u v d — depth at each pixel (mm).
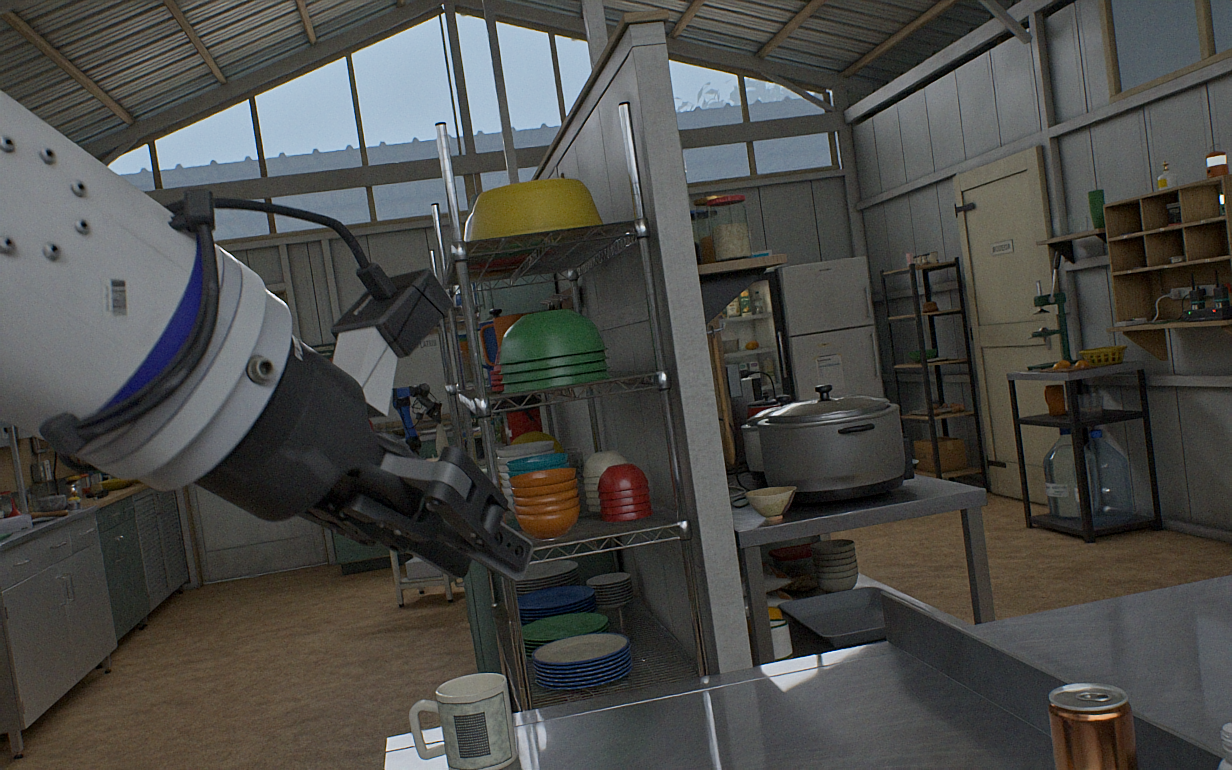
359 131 8359
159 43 7053
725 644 2546
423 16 8409
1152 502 5857
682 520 2544
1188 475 5543
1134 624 1423
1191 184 4858
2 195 358
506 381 2602
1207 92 5030
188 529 8193
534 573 3545
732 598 2545
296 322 8275
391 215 10711
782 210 8907
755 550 2569
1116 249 5497
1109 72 5606
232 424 424
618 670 2651
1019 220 6564
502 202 2554
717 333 3684
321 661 5487
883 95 8150
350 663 5366
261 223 10216
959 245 7478
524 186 2551
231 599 7552
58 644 5082
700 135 8726
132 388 397
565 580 3505
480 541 505
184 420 411
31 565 4901
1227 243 4957
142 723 4847
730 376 3682
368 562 7895
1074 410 5604
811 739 1192
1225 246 4972
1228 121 4926
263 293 441
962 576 5343
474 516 493
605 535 2530
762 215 8885
